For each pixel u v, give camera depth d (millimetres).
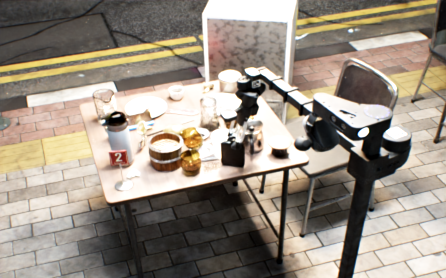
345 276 1953
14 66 4523
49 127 3844
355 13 5098
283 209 2578
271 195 3244
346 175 3361
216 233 3022
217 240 2985
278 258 2818
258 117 2608
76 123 3877
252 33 3295
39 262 2900
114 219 3133
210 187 3312
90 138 2520
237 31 3304
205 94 2777
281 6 3324
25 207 3227
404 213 3099
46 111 4004
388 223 3043
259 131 2351
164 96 2774
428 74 4240
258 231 3026
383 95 2722
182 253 2920
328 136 1629
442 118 3444
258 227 3048
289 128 2985
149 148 2287
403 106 3913
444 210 3105
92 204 3232
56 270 2855
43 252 2953
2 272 2860
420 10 5106
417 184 3280
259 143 2375
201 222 3093
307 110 1853
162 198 3252
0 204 3258
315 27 4903
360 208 1727
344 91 2950
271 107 3618
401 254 2869
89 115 2664
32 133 3798
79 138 3739
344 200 3193
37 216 3168
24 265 2889
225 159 2318
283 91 1954
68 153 3615
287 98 1943
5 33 4992
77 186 3357
